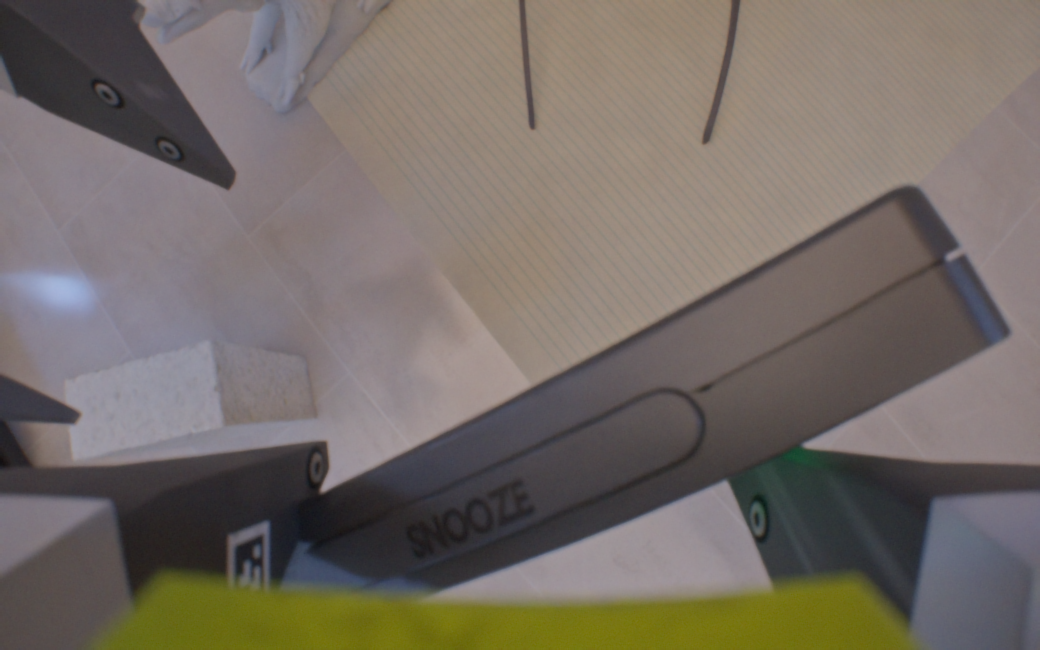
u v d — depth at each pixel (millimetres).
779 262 67
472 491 78
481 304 347
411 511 82
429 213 357
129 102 112
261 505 79
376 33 382
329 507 90
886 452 324
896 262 61
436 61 376
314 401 339
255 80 365
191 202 365
